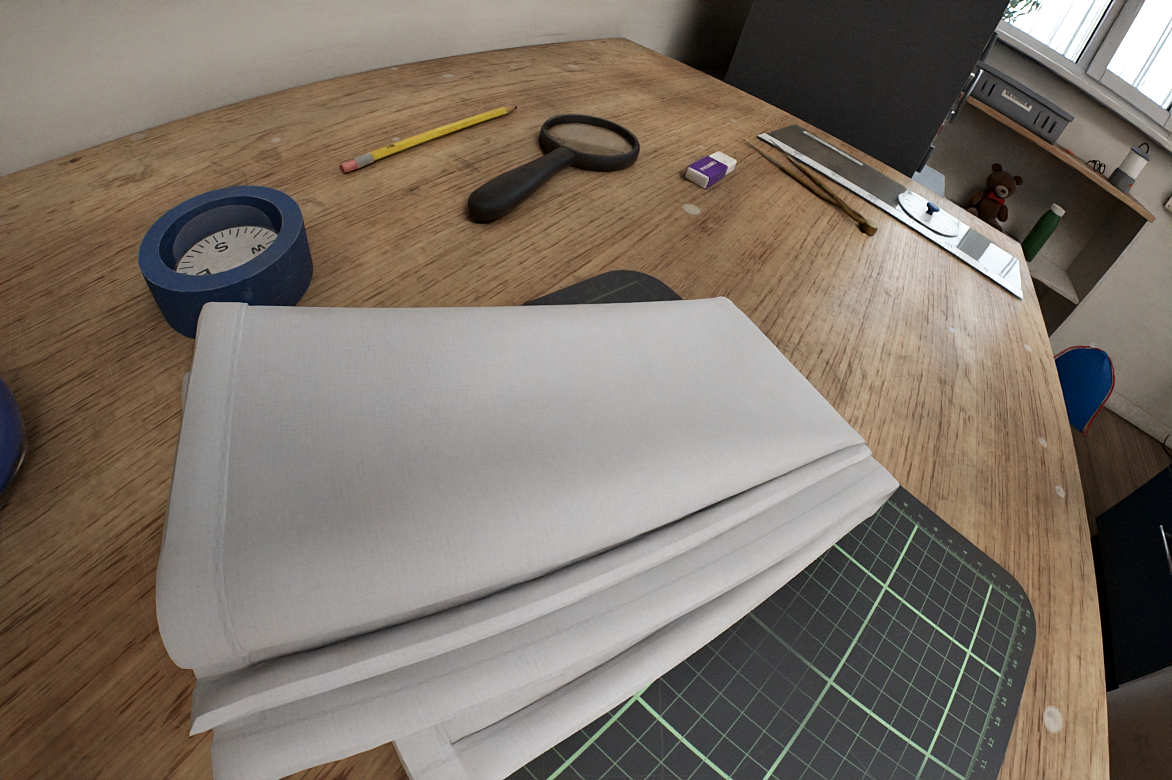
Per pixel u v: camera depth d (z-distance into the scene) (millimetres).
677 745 110
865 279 382
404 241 231
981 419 295
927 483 237
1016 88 1373
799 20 701
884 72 692
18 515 58
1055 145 1486
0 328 81
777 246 371
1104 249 1573
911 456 249
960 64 644
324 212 220
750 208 403
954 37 629
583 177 347
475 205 256
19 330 86
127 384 106
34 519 60
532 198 304
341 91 318
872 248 431
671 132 471
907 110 705
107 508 78
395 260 219
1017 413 315
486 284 233
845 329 319
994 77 1386
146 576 74
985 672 156
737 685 131
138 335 120
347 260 205
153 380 114
